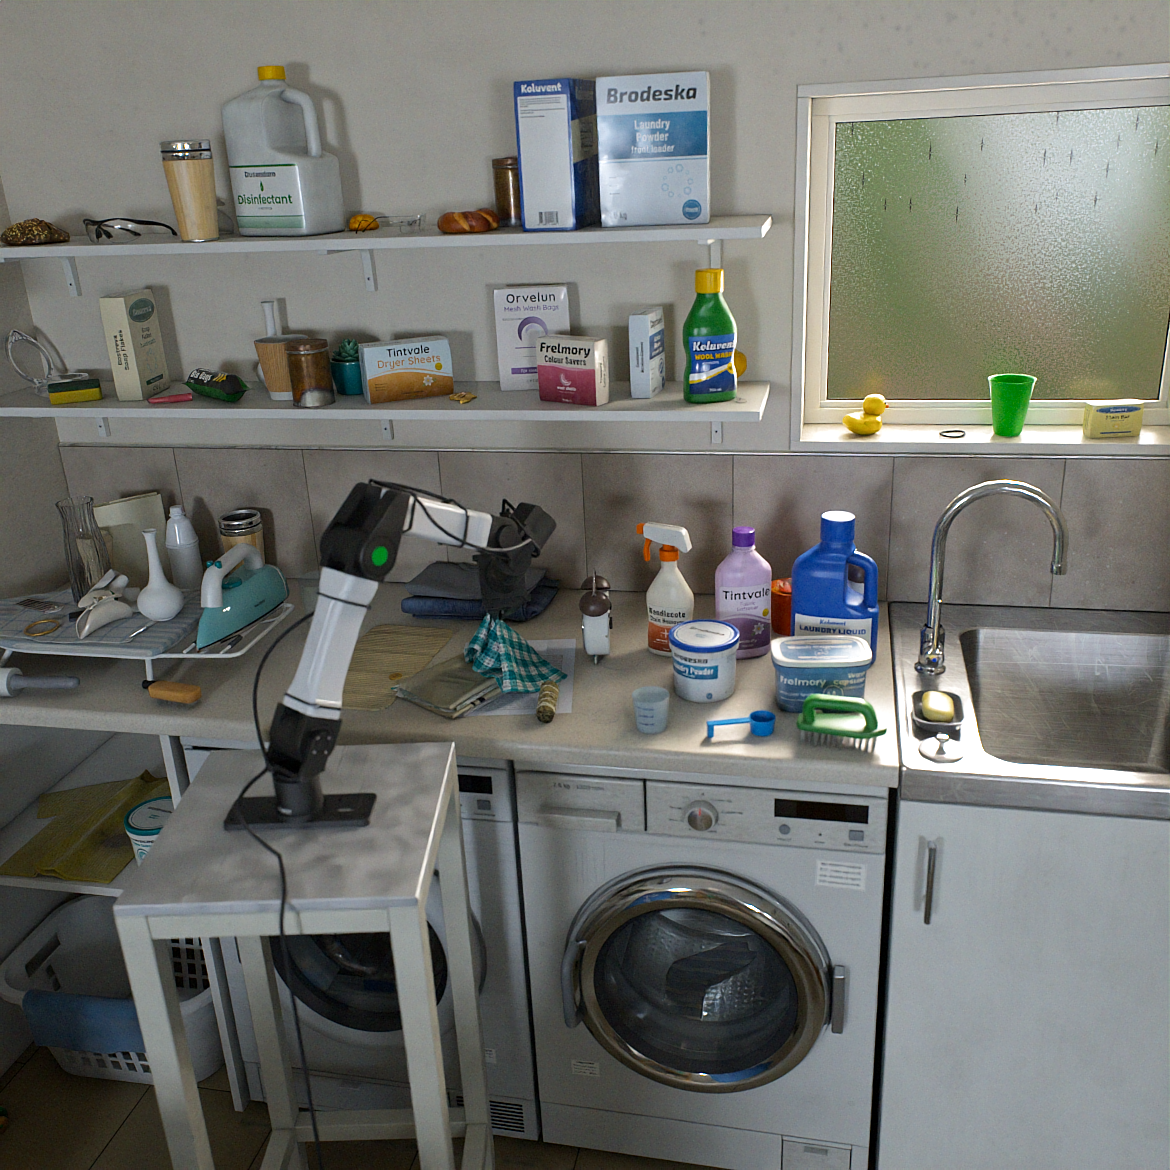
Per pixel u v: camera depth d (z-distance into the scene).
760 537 2.282
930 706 1.800
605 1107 2.112
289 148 2.065
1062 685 2.149
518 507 1.816
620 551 2.357
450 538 1.664
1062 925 1.734
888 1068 1.901
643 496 2.303
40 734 2.500
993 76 1.902
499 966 2.043
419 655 2.131
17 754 2.433
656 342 2.075
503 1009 2.078
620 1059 2.002
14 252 2.133
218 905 1.413
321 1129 2.002
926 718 1.802
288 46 2.138
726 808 1.820
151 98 2.229
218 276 2.334
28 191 2.355
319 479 2.443
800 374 2.146
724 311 1.972
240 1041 2.252
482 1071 1.949
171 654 2.035
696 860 1.872
